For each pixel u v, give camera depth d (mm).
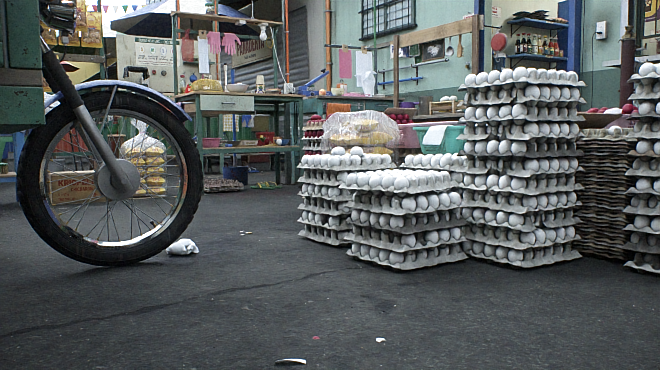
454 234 1740
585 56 4430
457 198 1731
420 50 4055
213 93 3970
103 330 1182
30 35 565
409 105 4114
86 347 1086
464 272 1642
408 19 6130
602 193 1768
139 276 1644
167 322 1228
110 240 2240
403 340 1102
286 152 4766
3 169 3489
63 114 1641
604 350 1038
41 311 1319
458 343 1082
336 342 1096
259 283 1548
